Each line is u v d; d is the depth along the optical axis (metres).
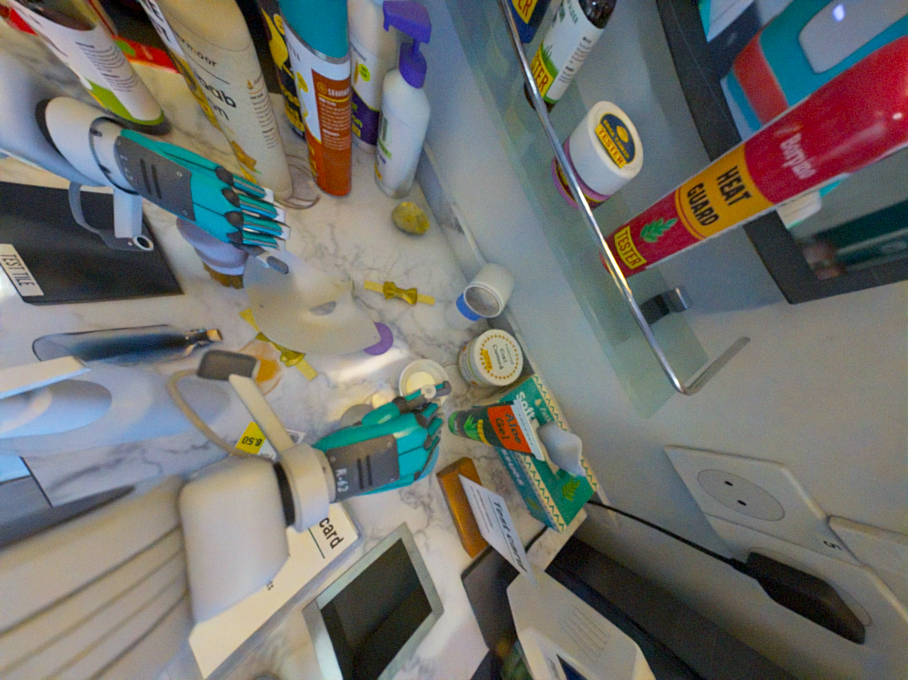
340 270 0.416
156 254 0.328
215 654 0.284
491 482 0.444
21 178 0.316
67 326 0.299
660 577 0.449
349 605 0.533
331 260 0.414
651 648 0.369
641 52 0.234
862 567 0.262
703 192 0.171
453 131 0.414
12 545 0.086
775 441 0.263
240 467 0.113
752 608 0.357
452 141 0.423
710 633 0.345
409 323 0.445
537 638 0.288
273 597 0.303
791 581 0.283
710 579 0.381
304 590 0.321
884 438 0.224
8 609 0.079
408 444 0.160
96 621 0.087
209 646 0.283
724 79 0.197
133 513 0.094
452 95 0.392
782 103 0.186
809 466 0.256
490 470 0.447
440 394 0.187
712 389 0.278
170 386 0.117
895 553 0.241
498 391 0.453
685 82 0.210
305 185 0.424
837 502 0.256
